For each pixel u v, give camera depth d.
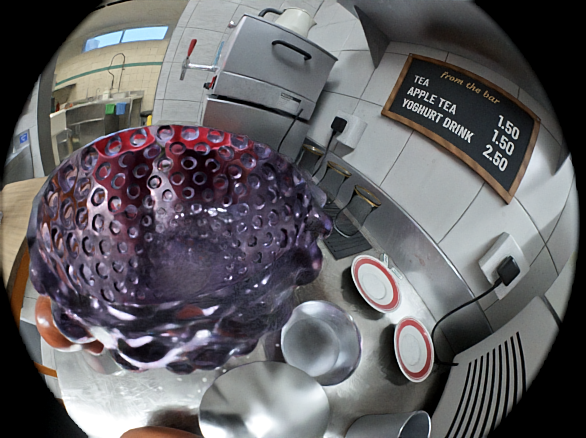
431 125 0.224
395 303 0.213
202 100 0.612
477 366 0.065
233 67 0.259
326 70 0.340
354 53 0.332
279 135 0.451
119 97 1.108
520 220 0.088
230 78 0.278
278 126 0.427
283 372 0.055
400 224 0.316
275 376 0.052
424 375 0.114
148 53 1.056
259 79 0.308
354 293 0.222
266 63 0.279
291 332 0.147
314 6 0.344
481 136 0.134
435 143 0.235
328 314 0.165
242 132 0.396
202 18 0.263
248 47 0.230
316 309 0.163
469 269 0.189
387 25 0.152
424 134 0.241
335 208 0.393
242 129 0.390
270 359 0.122
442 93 0.174
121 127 1.742
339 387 0.112
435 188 0.254
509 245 0.097
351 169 0.418
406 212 0.319
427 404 0.081
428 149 0.252
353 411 0.088
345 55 0.362
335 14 0.309
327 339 0.152
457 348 0.160
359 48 0.310
